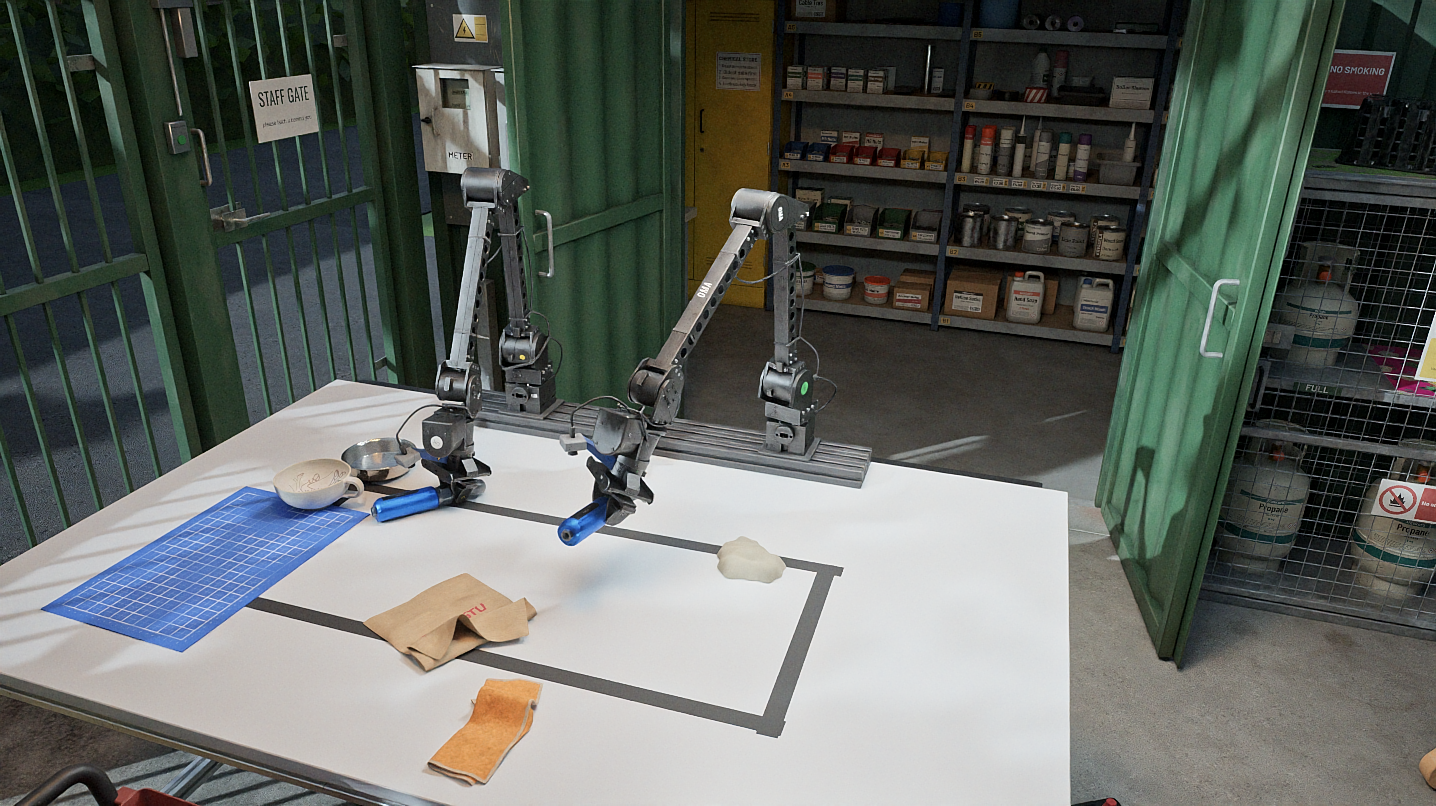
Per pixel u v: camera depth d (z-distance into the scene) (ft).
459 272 14.165
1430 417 10.669
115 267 9.294
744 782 4.145
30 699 4.740
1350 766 8.240
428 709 4.518
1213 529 8.696
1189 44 10.070
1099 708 8.881
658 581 5.516
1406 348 10.377
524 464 6.796
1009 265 19.091
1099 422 14.686
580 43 10.289
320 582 5.437
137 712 4.449
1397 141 8.733
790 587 5.485
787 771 4.208
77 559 5.591
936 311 18.226
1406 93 9.704
